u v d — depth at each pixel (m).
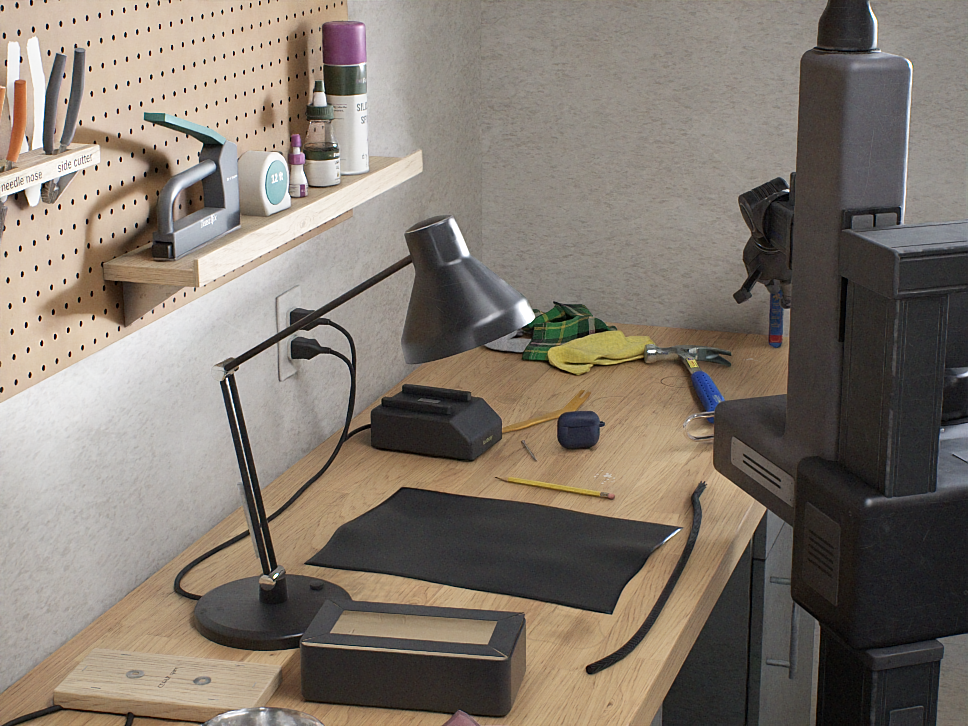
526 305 1.860
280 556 2.211
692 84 3.054
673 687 2.746
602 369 2.925
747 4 2.991
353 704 1.844
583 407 2.744
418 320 1.843
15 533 1.907
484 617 1.886
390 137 2.795
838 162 1.927
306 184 2.302
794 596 2.060
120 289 2.024
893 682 1.958
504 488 2.424
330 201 2.261
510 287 1.865
